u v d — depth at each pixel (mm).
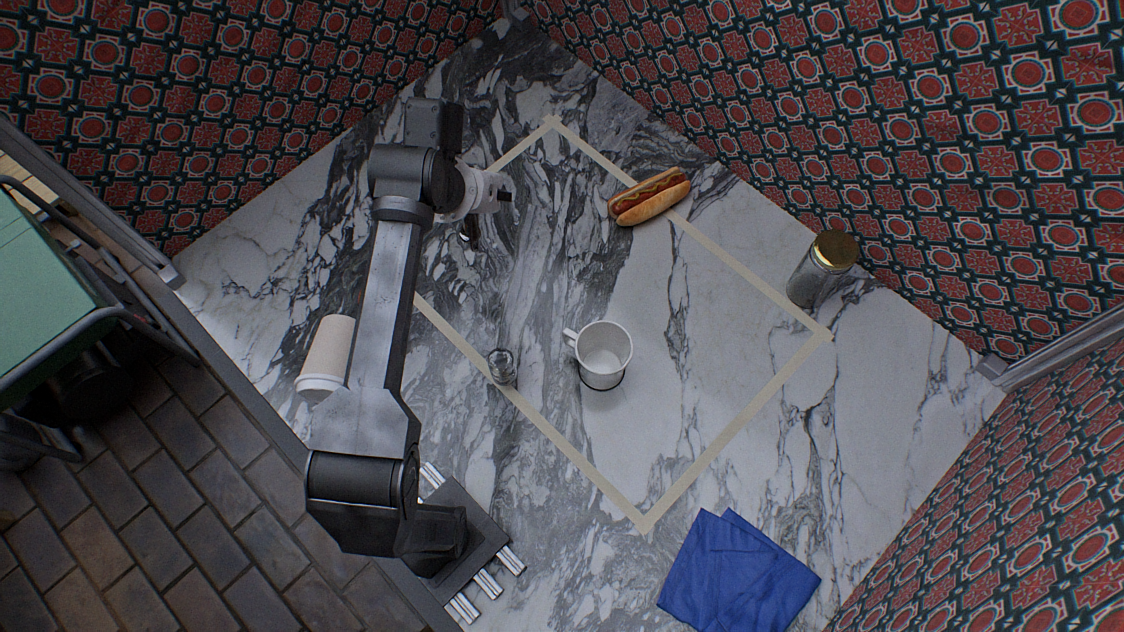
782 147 1062
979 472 866
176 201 1085
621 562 945
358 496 541
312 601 1726
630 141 1230
